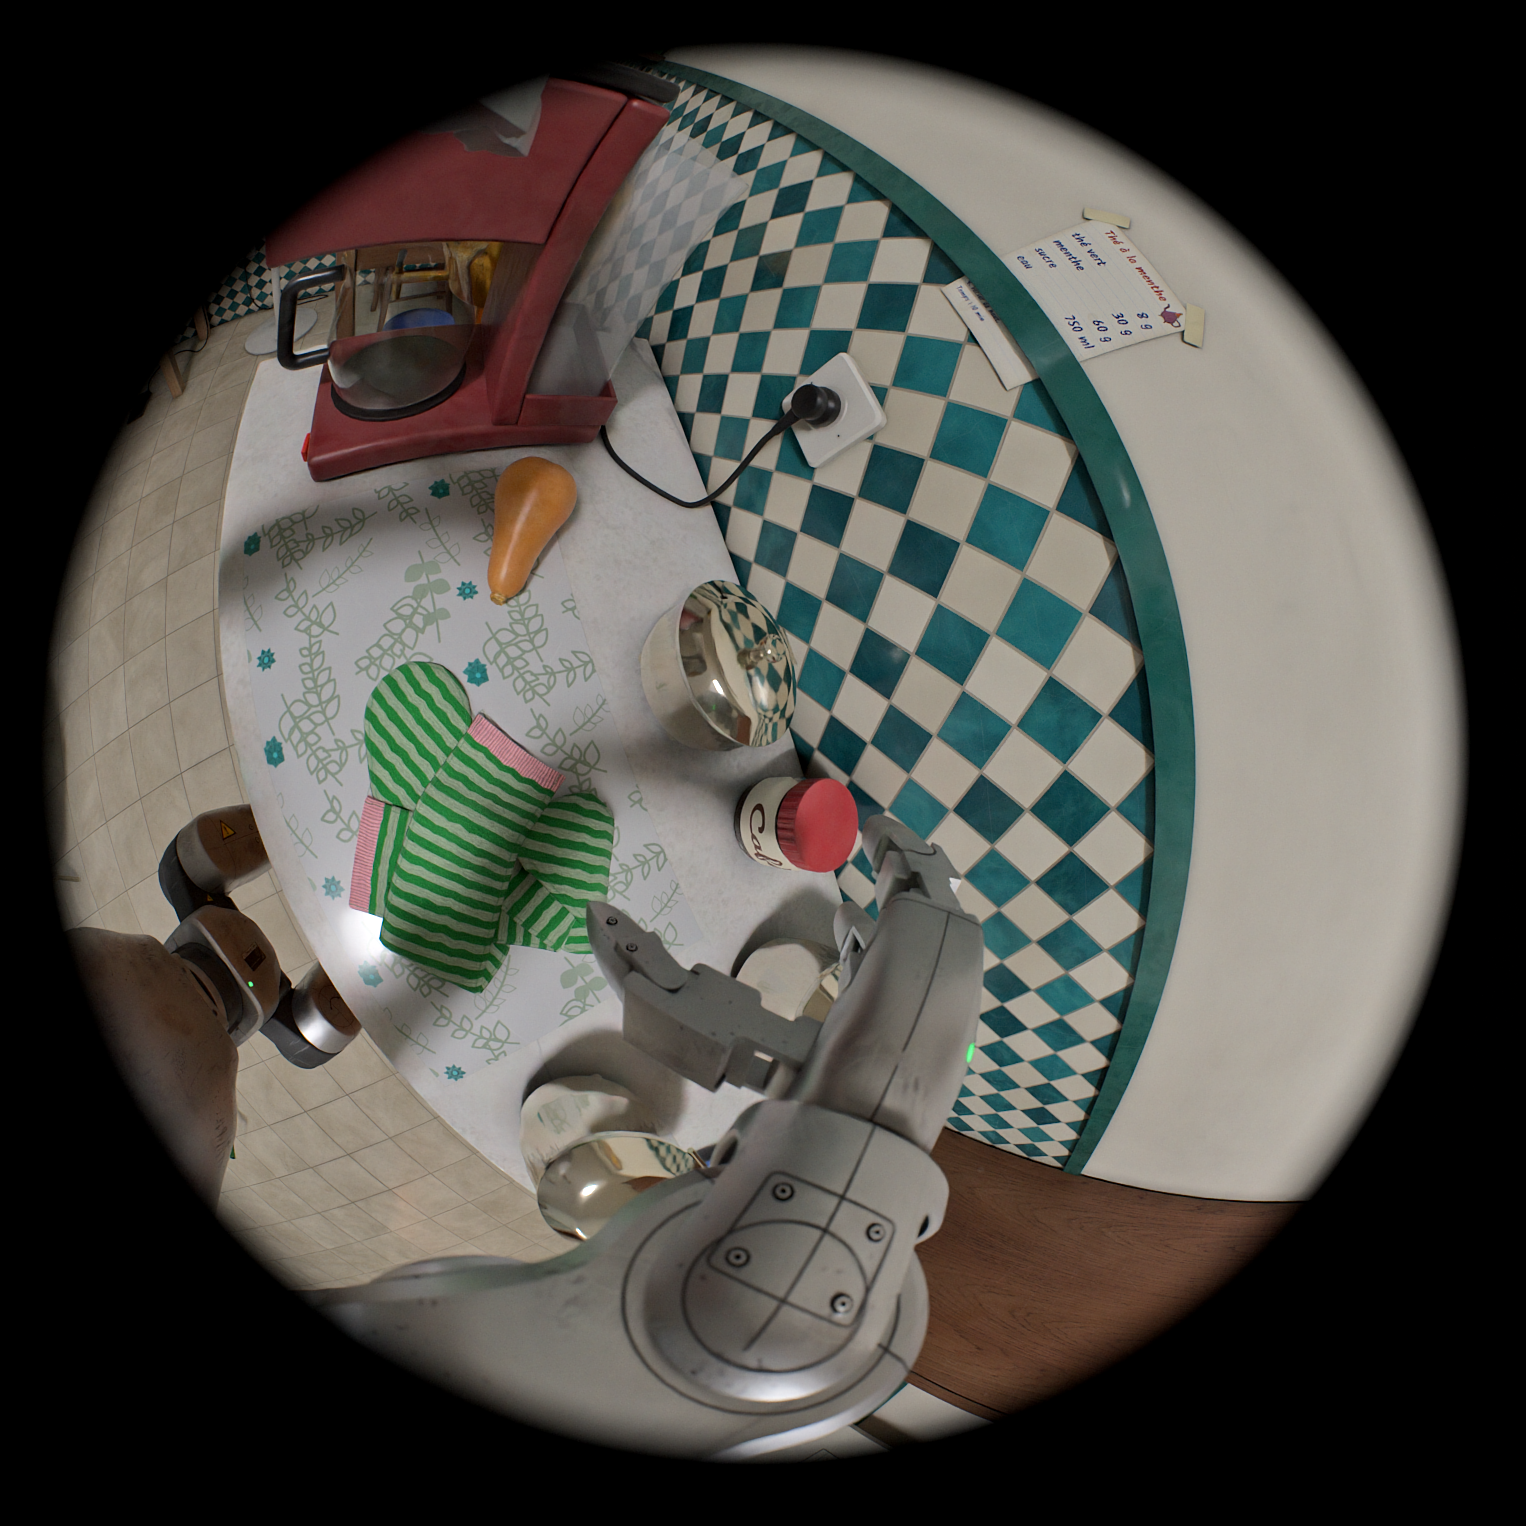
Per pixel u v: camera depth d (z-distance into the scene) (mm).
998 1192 321
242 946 161
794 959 335
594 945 129
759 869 406
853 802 370
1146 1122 202
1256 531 91
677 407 383
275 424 112
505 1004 243
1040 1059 317
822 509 317
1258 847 133
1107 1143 244
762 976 332
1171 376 86
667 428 372
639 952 112
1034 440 175
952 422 207
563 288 126
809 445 286
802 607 378
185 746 363
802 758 455
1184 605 147
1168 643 160
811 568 352
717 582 283
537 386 246
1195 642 148
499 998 241
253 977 156
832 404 242
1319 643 77
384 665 213
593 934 129
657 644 294
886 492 269
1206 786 162
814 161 106
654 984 101
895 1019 77
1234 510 98
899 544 281
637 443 348
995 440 193
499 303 152
